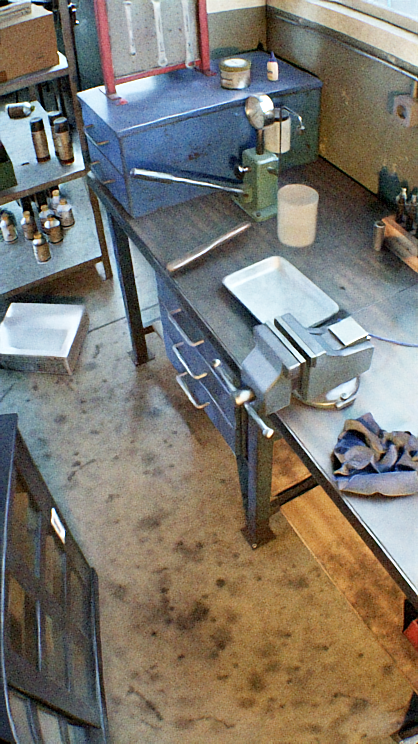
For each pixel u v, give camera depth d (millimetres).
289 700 1538
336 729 1439
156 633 1723
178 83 1736
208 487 2102
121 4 1516
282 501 1871
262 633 1711
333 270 1527
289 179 1847
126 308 2344
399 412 1203
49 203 3178
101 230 2726
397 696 1498
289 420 1205
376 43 1519
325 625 1715
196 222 1699
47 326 2548
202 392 1790
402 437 1120
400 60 1469
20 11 2023
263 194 1674
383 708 1473
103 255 2821
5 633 941
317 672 1600
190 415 2330
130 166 1608
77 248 2868
